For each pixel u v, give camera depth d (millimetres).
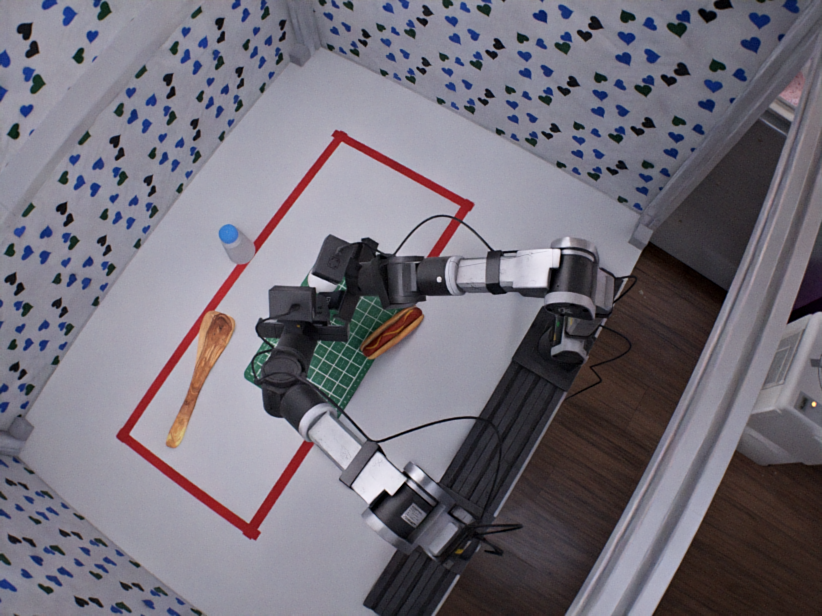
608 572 352
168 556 1076
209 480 1120
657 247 2065
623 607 348
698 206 1653
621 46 891
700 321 1988
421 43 1183
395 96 1362
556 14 911
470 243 1258
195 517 1099
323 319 925
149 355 1190
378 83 1373
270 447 1139
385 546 1087
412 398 1167
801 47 655
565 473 1848
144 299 1224
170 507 1104
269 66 1325
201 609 1048
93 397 1164
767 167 1345
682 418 398
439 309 1217
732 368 382
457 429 1149
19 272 944
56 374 1177
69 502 1102
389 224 1270
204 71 1126
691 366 1943
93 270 1144
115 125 984
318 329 919
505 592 1745
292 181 1300
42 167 411
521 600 1738
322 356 1187
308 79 1378
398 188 1294
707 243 1775
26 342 1050
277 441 1143
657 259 2052
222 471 1125
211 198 1290
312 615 1049
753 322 392
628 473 1846
